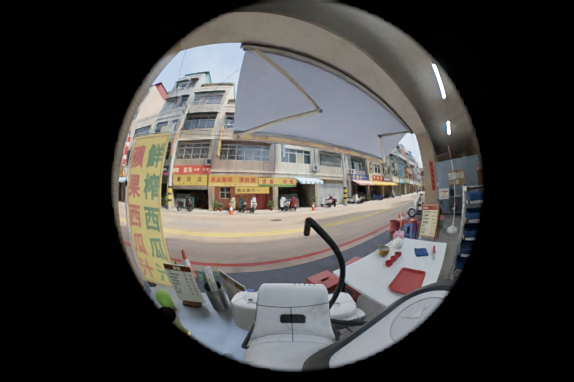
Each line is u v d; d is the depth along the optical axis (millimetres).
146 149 462
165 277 415
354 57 858
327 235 106
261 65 1030
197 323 126
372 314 564
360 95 1604
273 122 1686
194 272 1055
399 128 2329
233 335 147
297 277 1478
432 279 216
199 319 152
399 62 799
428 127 2230
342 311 101
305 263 1898
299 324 57
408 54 530
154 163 523
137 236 333
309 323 58
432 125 2029
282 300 74
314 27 510
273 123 1700
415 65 651
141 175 437
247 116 1620
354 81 1256
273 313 64
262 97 1423
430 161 2060
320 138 2334
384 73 959
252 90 1296
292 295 77
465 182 1497
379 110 1876
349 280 511
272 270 1657
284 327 55
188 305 190
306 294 78
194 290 250
